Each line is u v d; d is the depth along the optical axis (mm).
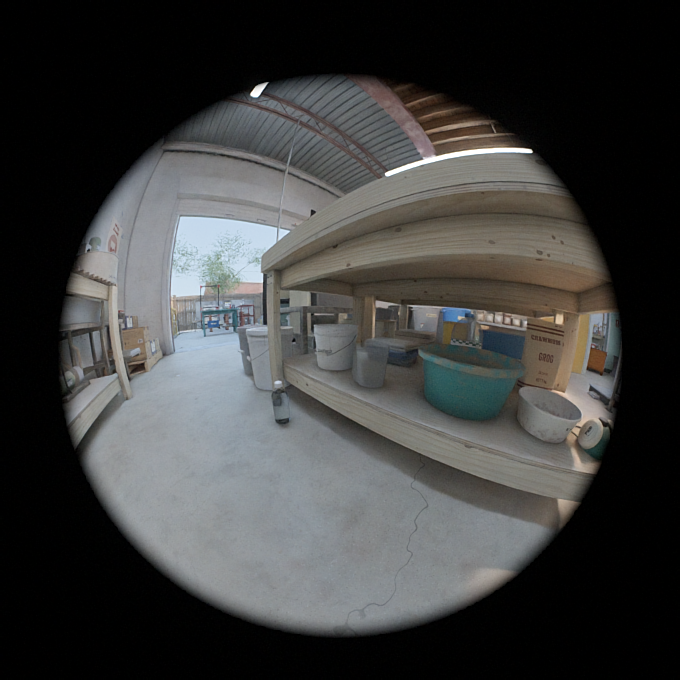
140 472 228
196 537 154
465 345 595
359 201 290
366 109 737
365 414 478
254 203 2021
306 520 285
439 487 353
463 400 335
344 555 199
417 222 276
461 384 329
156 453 337
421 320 2724
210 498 278
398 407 433
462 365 308
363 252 393
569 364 318
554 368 319
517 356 772
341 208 329
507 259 189
